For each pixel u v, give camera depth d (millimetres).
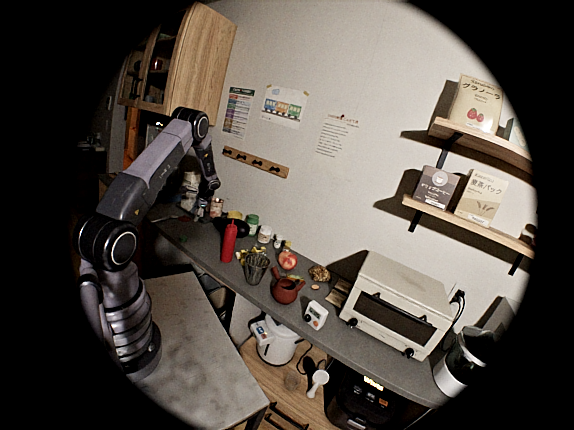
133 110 5446
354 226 1021
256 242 1170
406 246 925
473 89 609
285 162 1140
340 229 1057
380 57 838
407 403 739
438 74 750
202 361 518
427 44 742
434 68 752
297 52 1003
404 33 772
